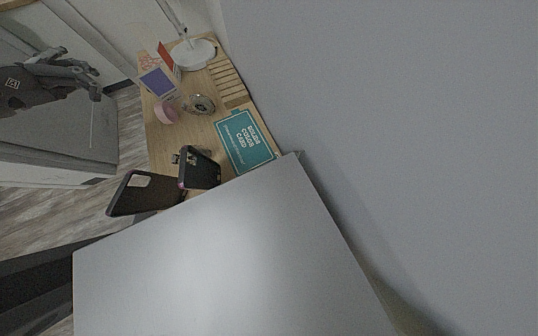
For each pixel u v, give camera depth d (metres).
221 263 0.095
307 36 0.111
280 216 0.107
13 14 0.795
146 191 0.204
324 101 0.128
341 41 0.087
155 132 0.366
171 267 0.093
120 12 0.402
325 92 0.121
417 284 0.108
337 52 0.093
